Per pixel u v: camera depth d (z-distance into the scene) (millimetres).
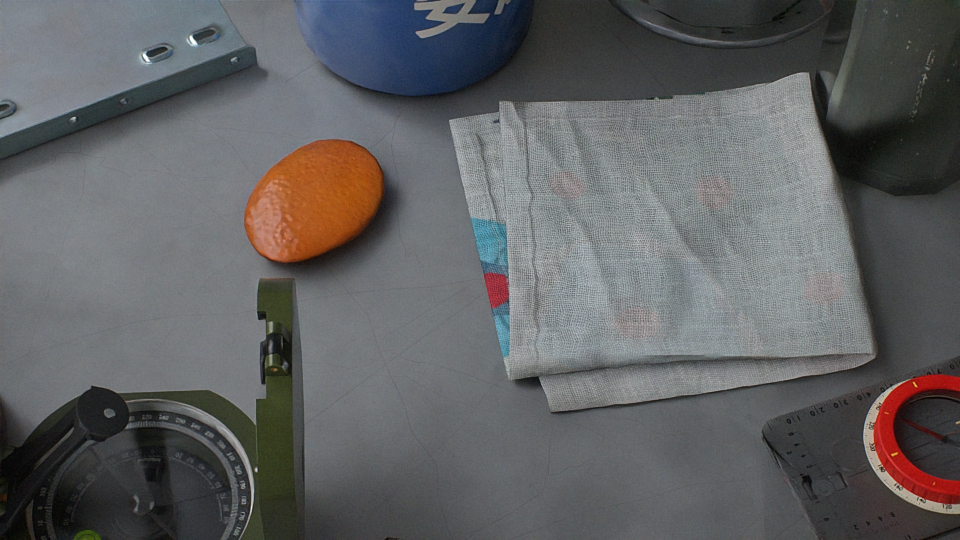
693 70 712
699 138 689
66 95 701
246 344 644
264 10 726
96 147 689
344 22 677
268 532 536
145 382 635
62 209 674
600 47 718
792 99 682
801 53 717
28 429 625
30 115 695
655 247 662
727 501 613
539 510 611
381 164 686
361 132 694
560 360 632
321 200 664
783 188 672
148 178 681
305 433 625
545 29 722
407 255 664
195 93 703
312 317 650
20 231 668
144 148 689
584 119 693
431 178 683
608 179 678
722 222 668
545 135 689
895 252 668
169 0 727
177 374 637
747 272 657
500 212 672
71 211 673
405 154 689
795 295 650
